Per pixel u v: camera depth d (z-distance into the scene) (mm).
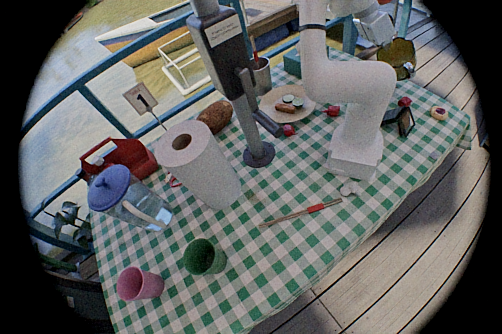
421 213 1086
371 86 343
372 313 894
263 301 425
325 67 357
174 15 4634
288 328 945
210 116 671
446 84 1548
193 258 451
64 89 817
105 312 771
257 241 499
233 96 401
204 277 478
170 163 390
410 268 959
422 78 1644
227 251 502
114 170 452
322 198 522
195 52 3929
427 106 601
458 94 1464
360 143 469
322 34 342
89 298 735
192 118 820
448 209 1053
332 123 647
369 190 505
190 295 461
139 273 465
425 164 504
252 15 3196
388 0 1400
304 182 558
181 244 537
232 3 1004
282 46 1370
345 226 472
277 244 485
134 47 888
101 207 405
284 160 611
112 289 504
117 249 570
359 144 473
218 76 365
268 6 3298
